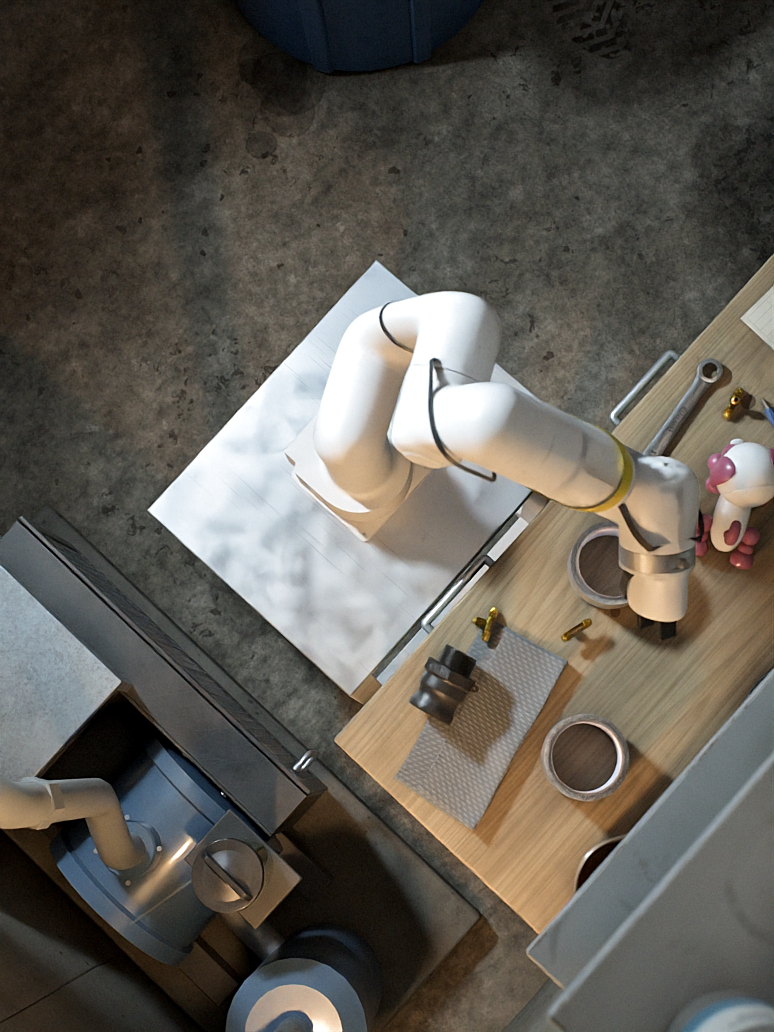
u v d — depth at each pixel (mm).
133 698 2220
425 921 2498
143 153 2795
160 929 2214
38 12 2850
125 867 2092
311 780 2341
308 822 2533
